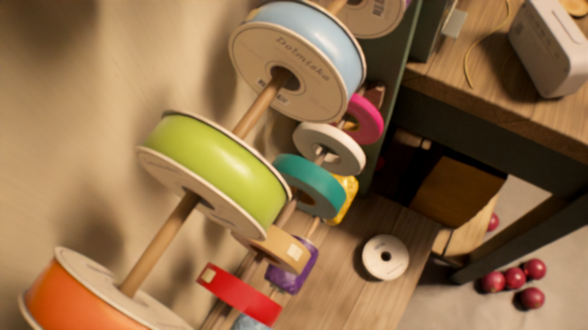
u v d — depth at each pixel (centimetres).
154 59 30.2
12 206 23.4
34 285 15.8
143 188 36.6
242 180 18.0
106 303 14.7
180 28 31.2
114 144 30.3
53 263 16.1
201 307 67.5
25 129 22.1
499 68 50.0
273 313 36.3
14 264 25.4
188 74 35.2
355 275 75.0
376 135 47.4
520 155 57.2
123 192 34.0
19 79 20.4
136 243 39.5
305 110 27.0
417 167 121.5
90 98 25.9
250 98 49.1
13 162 22.2
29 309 14.8
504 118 48.3
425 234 77.9
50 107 23.1
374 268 72.7
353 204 82.1
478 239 109.1
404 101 62.2
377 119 44.9
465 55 51.4
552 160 54.1
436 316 115.0
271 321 36.4
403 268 72.3
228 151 18.0
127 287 18.1
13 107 20.7
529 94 47.7
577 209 57.5
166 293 51.5
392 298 72.3
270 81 23.7
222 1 34.6
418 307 116.8
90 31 23.4
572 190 56.7
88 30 23.2
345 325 70.5
